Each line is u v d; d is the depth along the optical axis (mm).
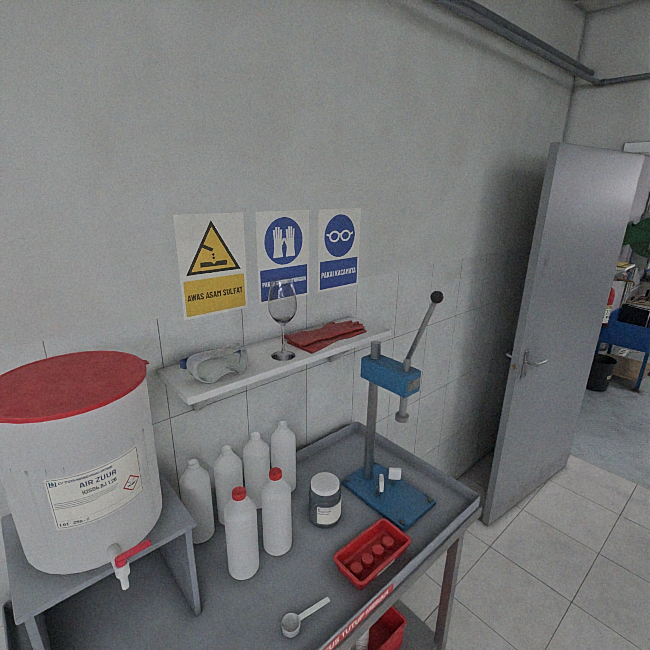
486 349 2432
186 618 940
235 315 1191
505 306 2457
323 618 944
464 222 1904
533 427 2259
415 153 1545
